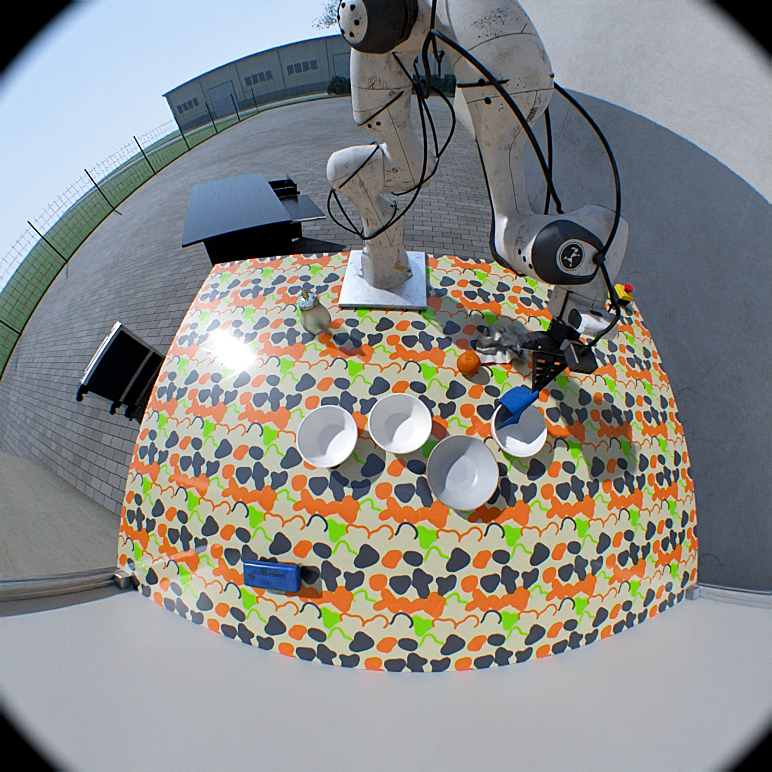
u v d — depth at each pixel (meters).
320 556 0.452
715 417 0.562
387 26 0.103
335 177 0.405
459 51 0.107
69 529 0.589
